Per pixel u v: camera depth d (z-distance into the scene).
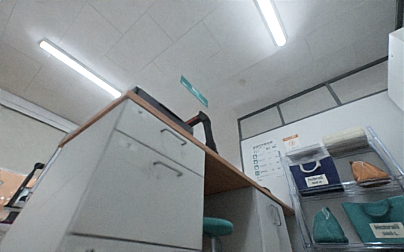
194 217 0.723
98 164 0.512
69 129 3.571
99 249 0.433
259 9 1.963
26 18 2.147
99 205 0.466
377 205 1.487
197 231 0.708
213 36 2.230
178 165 0.761
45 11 2.078
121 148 0.576
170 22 2.115
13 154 2.877
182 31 2.192
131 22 2.129
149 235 0.544
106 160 0.523
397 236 1.347
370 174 1.609
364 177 1.622
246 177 1.274
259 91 2.892
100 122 0.744
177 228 0.636
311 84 2.750
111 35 2.258
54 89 2.994
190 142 0.892
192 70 2.624
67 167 0.690
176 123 0.923
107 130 0.624
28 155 3.006
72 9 2.048
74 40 2.327
